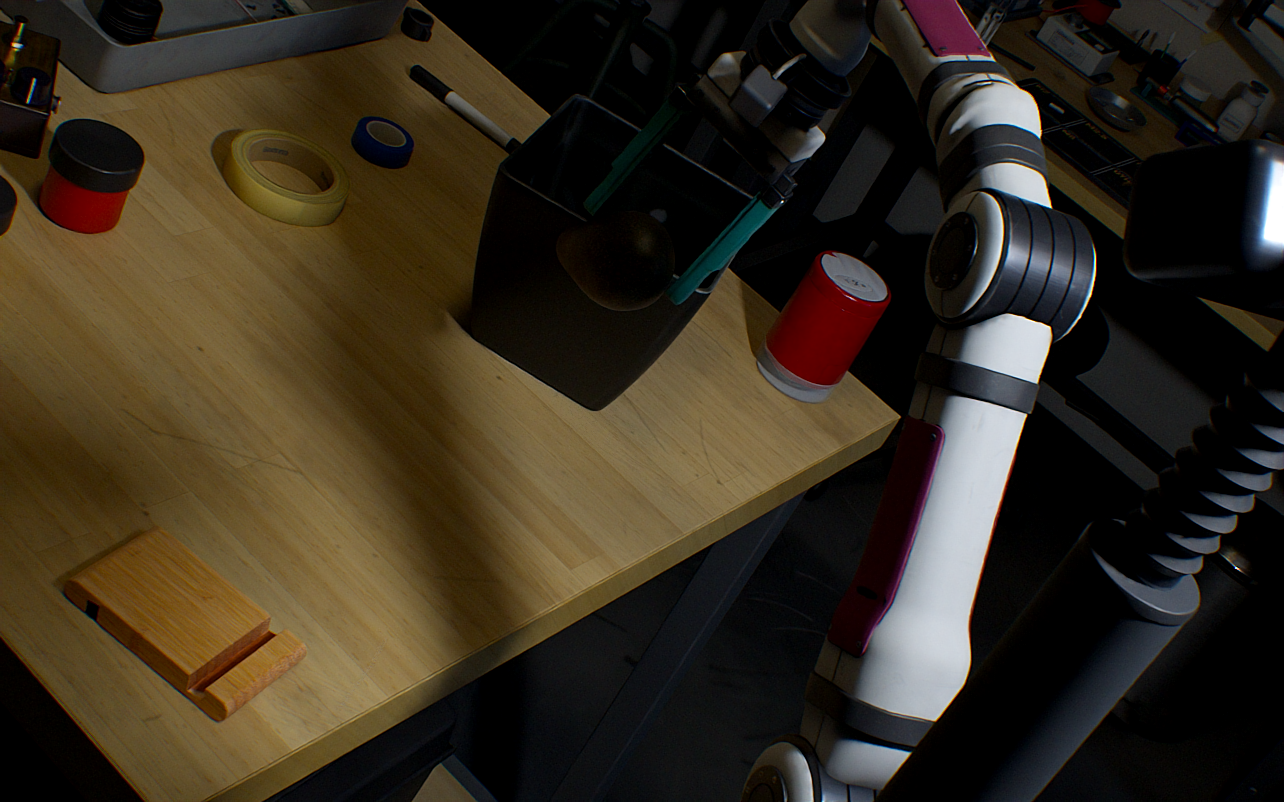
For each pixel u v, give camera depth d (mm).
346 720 1146
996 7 2950
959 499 928
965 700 779
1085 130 2886
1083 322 3098
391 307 1507
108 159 1374
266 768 1090
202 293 1409
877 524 959
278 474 1291
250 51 1675
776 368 1700
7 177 1411
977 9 3079
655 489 1477
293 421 1342
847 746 934
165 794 1044
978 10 3079
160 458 1251
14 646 1076
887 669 923
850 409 1710
